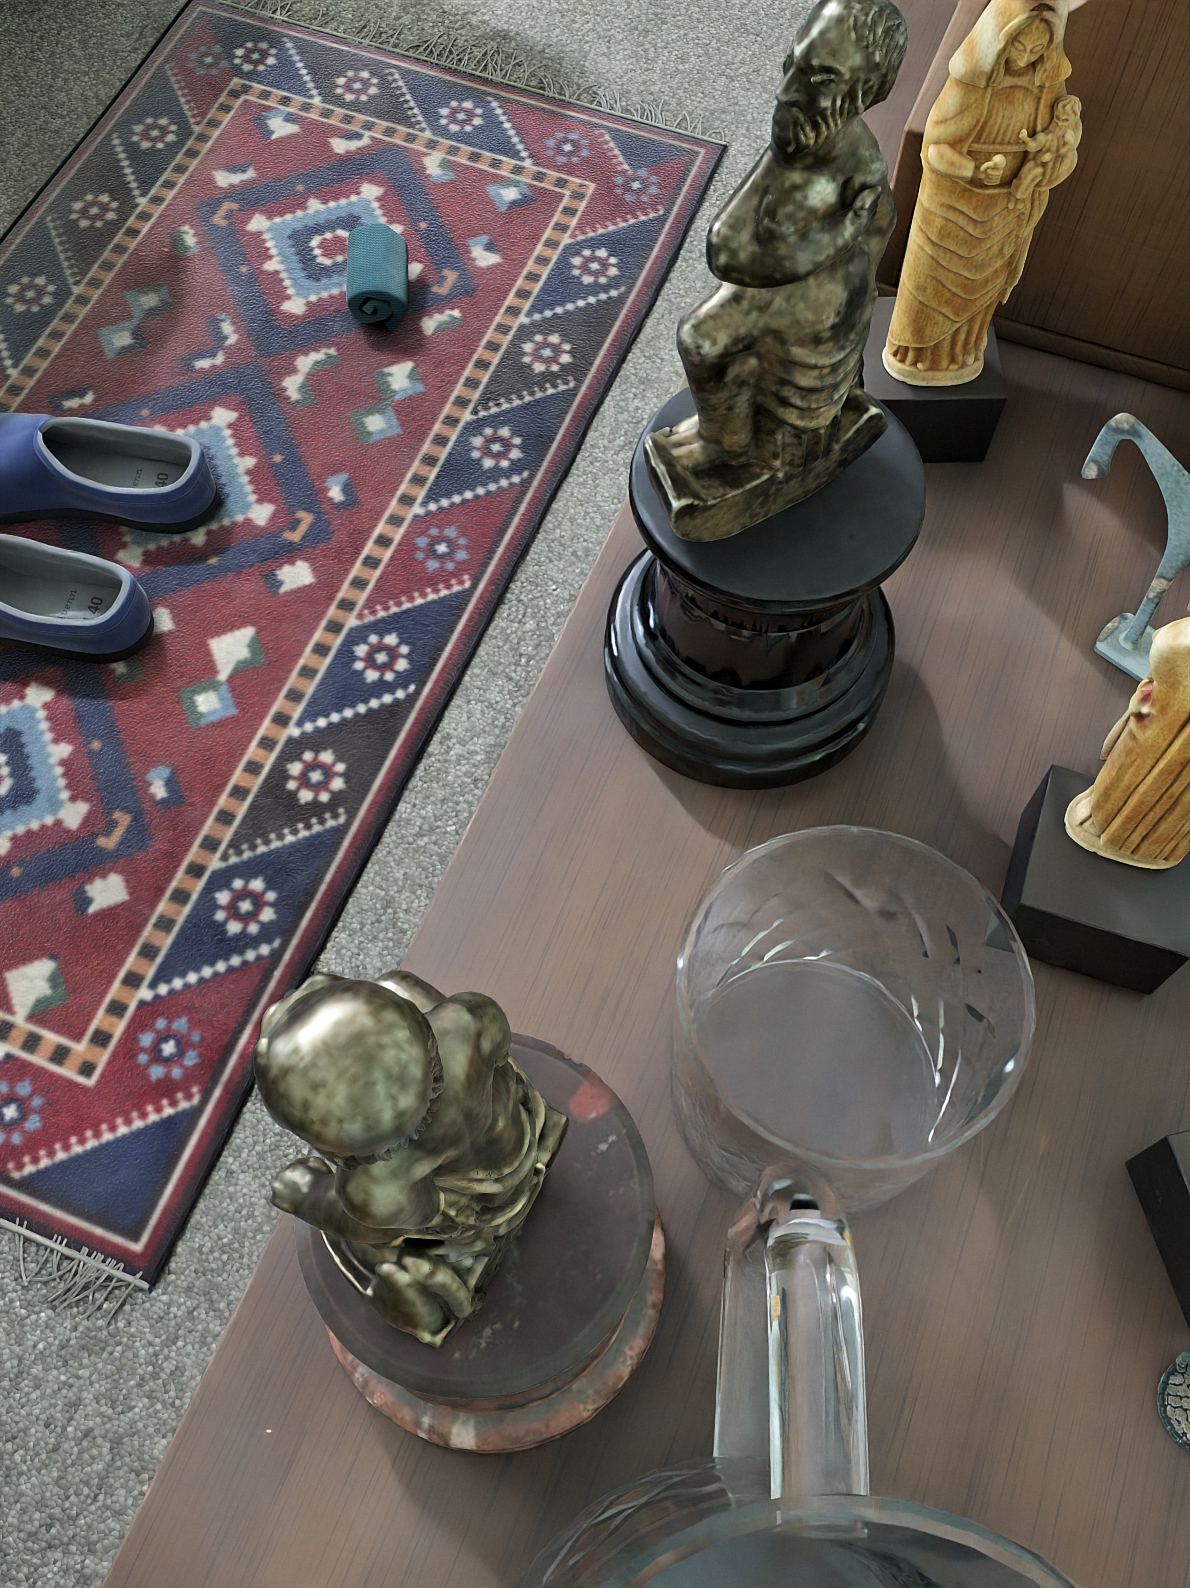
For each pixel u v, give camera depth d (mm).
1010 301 507
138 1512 354
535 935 420
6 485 1219
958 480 495
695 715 424
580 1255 293
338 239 1413
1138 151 441
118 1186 1008
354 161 1462
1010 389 513
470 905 424
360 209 1432
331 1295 290
